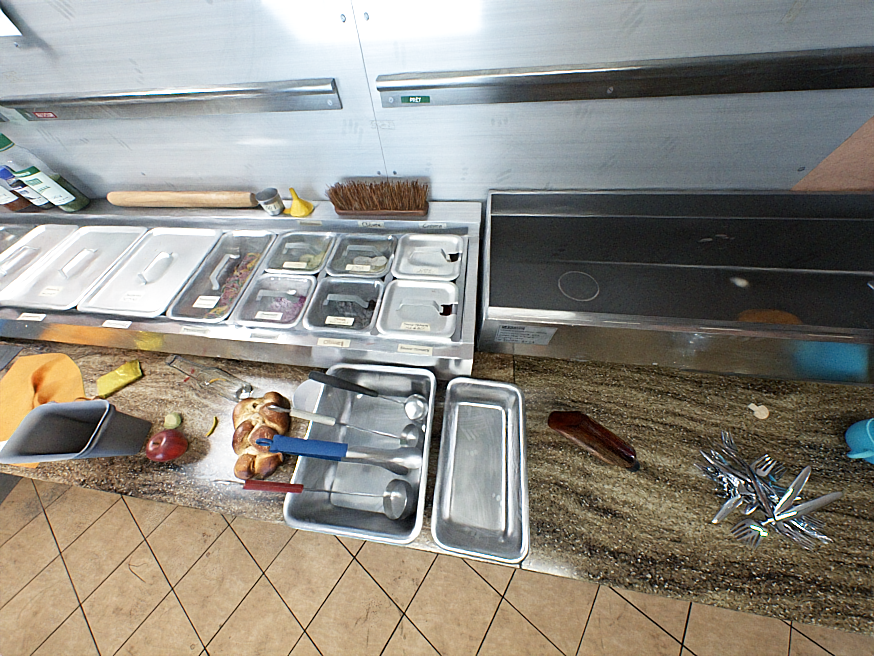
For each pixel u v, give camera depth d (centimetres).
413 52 51.7
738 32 44.6
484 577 119.9
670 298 74.8
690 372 72.2
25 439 64.7
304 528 48.7
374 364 65.7
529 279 82.2
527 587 117.1
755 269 77.1
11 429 78.7
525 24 46.8
